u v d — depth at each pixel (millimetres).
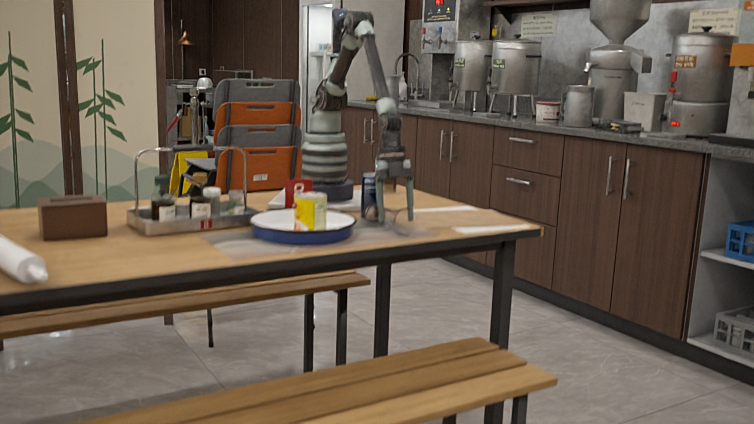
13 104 2720
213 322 3181
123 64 2903
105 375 2617
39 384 2528
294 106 2901
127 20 2868
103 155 2979
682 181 2795
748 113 2744
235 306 3398
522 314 3417
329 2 5149
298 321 3228
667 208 2863
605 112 3377
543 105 3557
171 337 2994
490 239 1775
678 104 2958
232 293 2218
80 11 2857
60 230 1571
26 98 2764
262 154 2877
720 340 2773
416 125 4342
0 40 2642
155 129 2960
